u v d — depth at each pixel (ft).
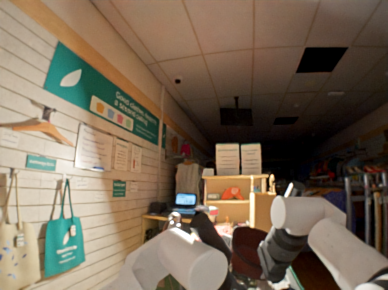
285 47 6.054
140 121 7.074
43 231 2.978
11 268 2.123
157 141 8.483
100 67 4.831
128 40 6.053
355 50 5.442
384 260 0.492
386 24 3.976
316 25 4.789
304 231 1.082
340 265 0.611
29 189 2.820
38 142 3.082
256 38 5.824
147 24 5.380
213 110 12.504
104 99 5.074
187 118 13.643
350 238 0.674
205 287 0.669
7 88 2.444
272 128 15.912
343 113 11.439
